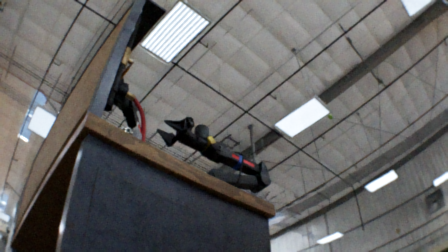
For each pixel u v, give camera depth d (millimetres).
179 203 845
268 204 1111
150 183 814
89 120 745
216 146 1285
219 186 976
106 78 890
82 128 735
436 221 10402
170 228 775
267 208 1094
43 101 9633
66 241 552
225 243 882
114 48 984
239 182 1259
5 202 14676
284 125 7056
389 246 11818
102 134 755
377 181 9176
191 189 912
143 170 820
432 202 10907
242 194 1036
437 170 11512
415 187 12183
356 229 13738
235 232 938
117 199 708
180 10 4894
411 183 12445
